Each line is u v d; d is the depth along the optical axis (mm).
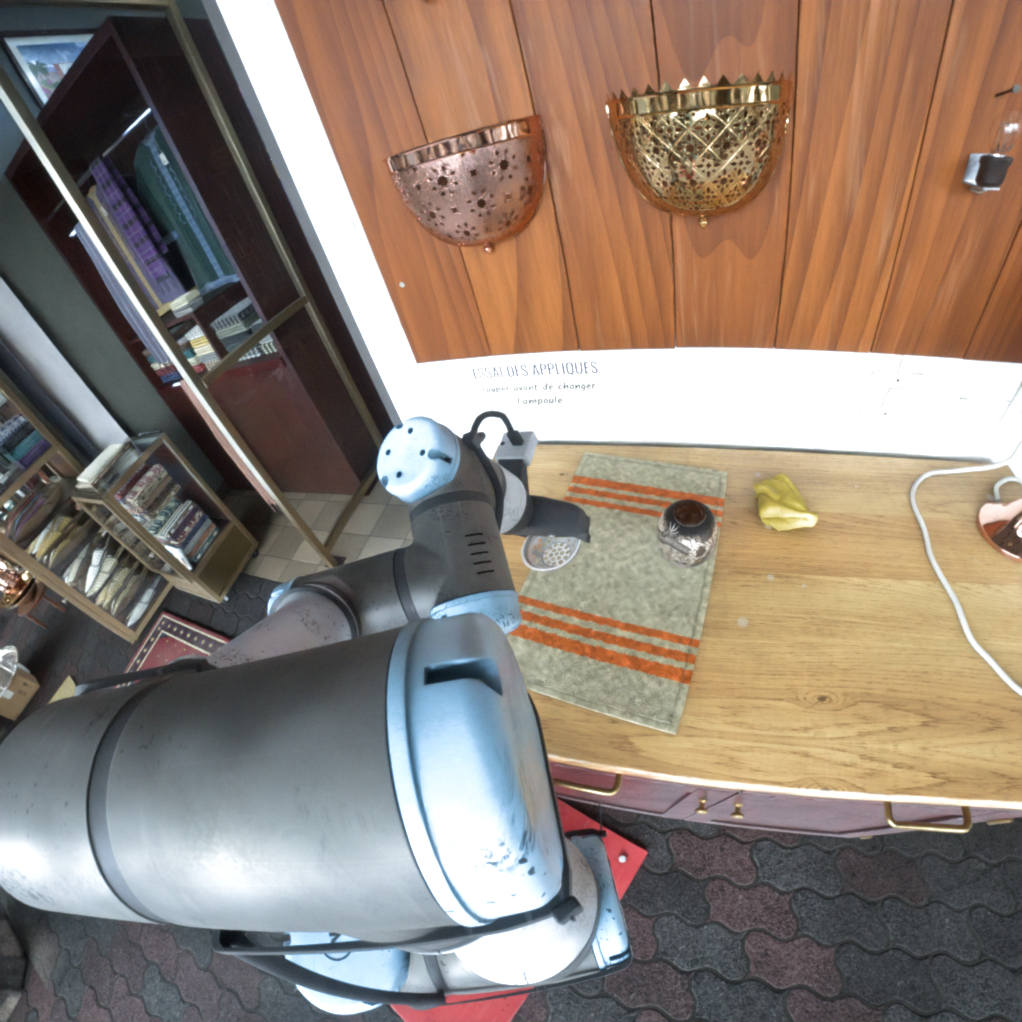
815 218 367
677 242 447
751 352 538
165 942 932
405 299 619
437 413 815
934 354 410
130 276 960
